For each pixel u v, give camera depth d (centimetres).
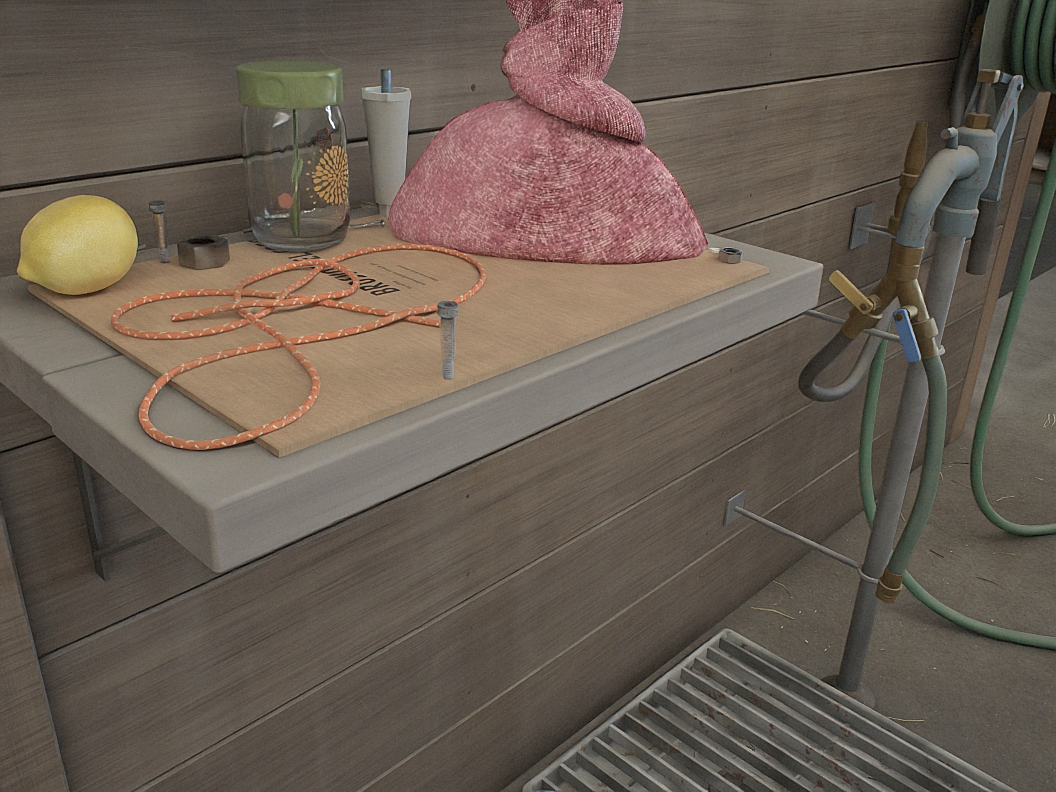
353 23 78.6
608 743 143.6
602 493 129.4
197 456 43.8
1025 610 178.3
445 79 87.3
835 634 170.1
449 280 66.0
